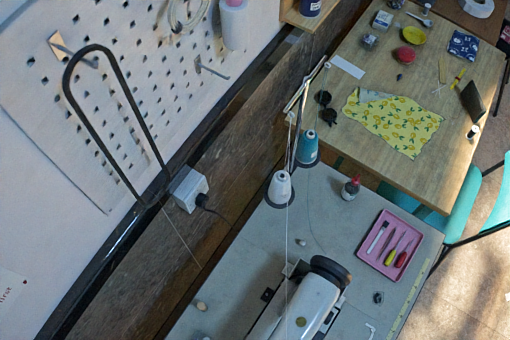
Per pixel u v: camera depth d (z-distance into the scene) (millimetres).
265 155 1583
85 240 741
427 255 1123
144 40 560
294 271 1122
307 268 1037
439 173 1208
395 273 1101
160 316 1465
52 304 739
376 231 1152
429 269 1106
